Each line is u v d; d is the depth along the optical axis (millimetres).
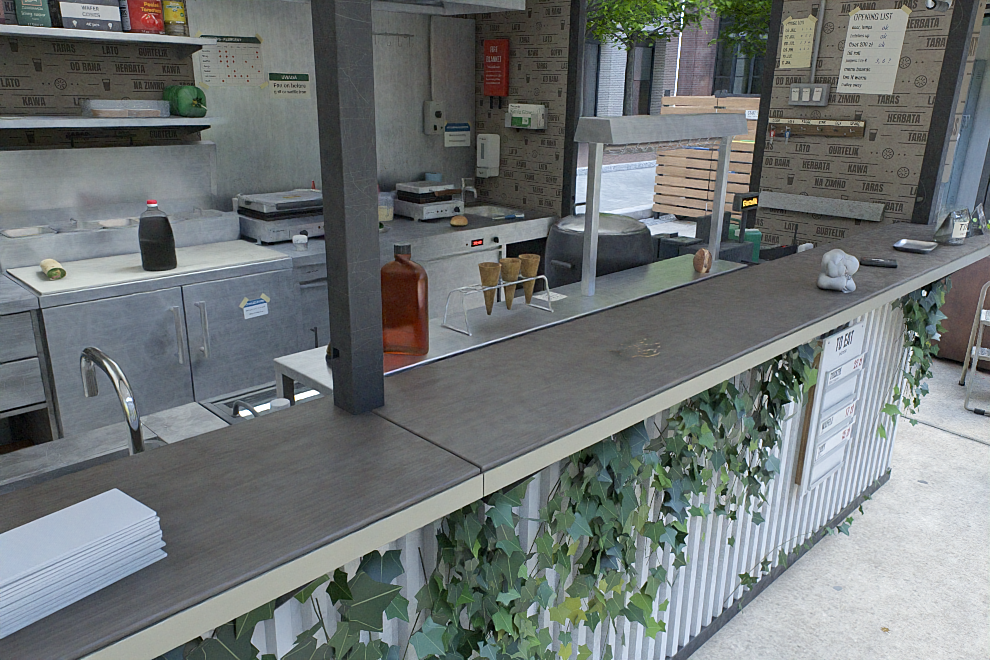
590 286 1886
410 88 4197
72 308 2610
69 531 792
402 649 1394
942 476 3351
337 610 1152
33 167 3004
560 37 4001
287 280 3154
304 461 1057
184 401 2965
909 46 2875
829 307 1838
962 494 3209
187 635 781
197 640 991
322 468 1038
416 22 4127
